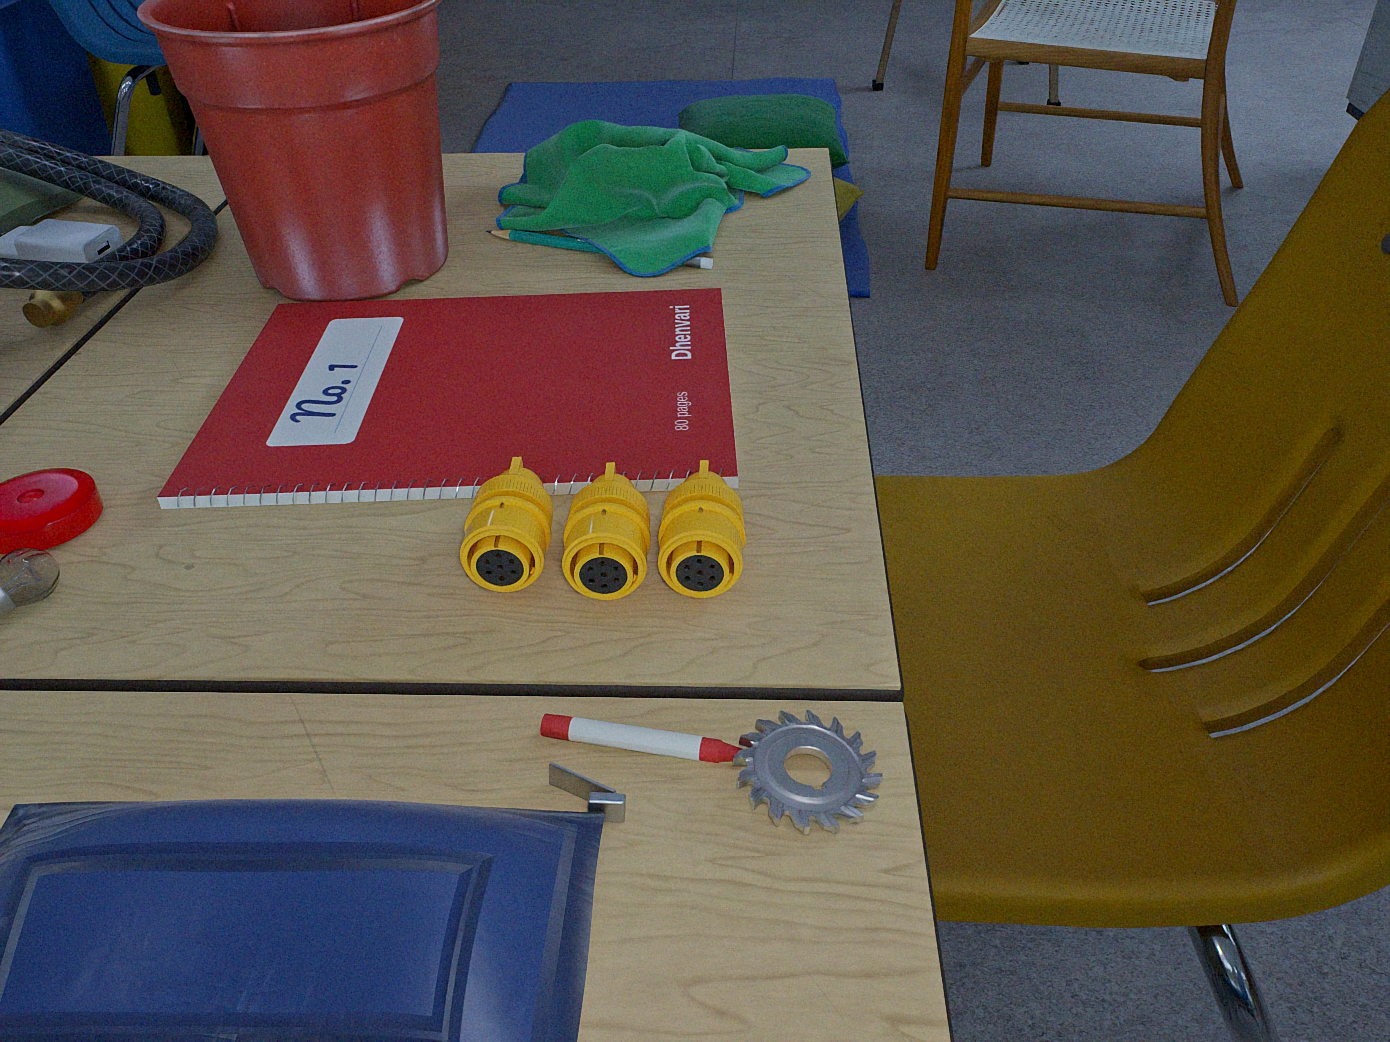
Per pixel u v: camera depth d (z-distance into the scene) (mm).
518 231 756
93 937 320
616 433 548
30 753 403
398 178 659
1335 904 628
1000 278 2302
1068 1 2402
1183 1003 1051
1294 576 767
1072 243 2426
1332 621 719
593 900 346
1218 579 823
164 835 334
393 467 530
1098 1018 1041
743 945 332
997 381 1971
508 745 397
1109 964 1083
